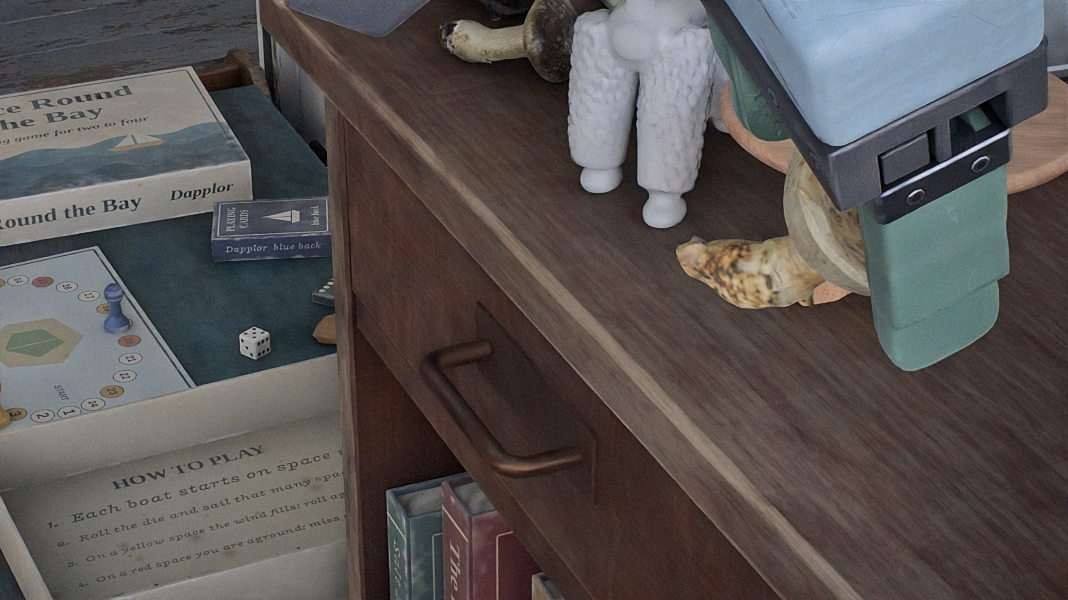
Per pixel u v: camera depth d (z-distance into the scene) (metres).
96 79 3.203
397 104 0.848
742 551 0.605
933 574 0.554
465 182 0.782
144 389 1.470
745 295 0.517
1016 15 0.383
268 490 1.354
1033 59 0.397
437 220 0.879
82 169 1.710
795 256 0.510
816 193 0.484
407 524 1.043
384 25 0.408
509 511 0.868
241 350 1.513
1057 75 0.793
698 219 0.748
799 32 0.378
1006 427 0.617
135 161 1.719
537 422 0.806
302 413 1.427
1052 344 0.658
